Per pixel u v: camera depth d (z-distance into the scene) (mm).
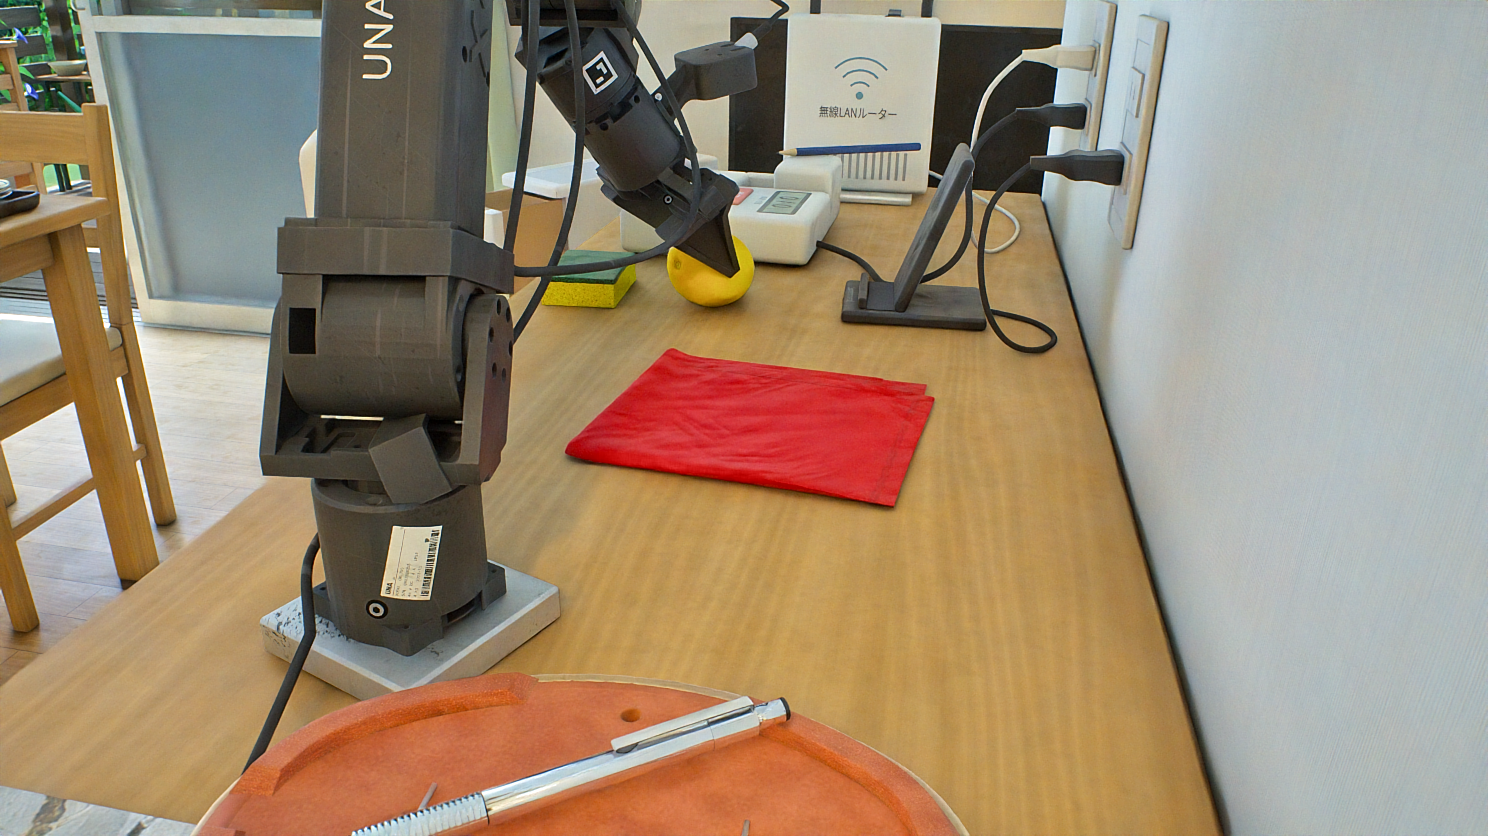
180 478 2499
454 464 375
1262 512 345
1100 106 808
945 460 585
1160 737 380
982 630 439
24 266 1761
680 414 625
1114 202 673
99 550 2197
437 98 372
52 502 1976
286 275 370
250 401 2924
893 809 278
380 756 293
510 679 317
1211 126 463
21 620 1917
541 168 2145
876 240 1024
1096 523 523
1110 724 386
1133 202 617
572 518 519
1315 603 292
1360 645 260
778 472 551
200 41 3073
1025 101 2434
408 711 305
